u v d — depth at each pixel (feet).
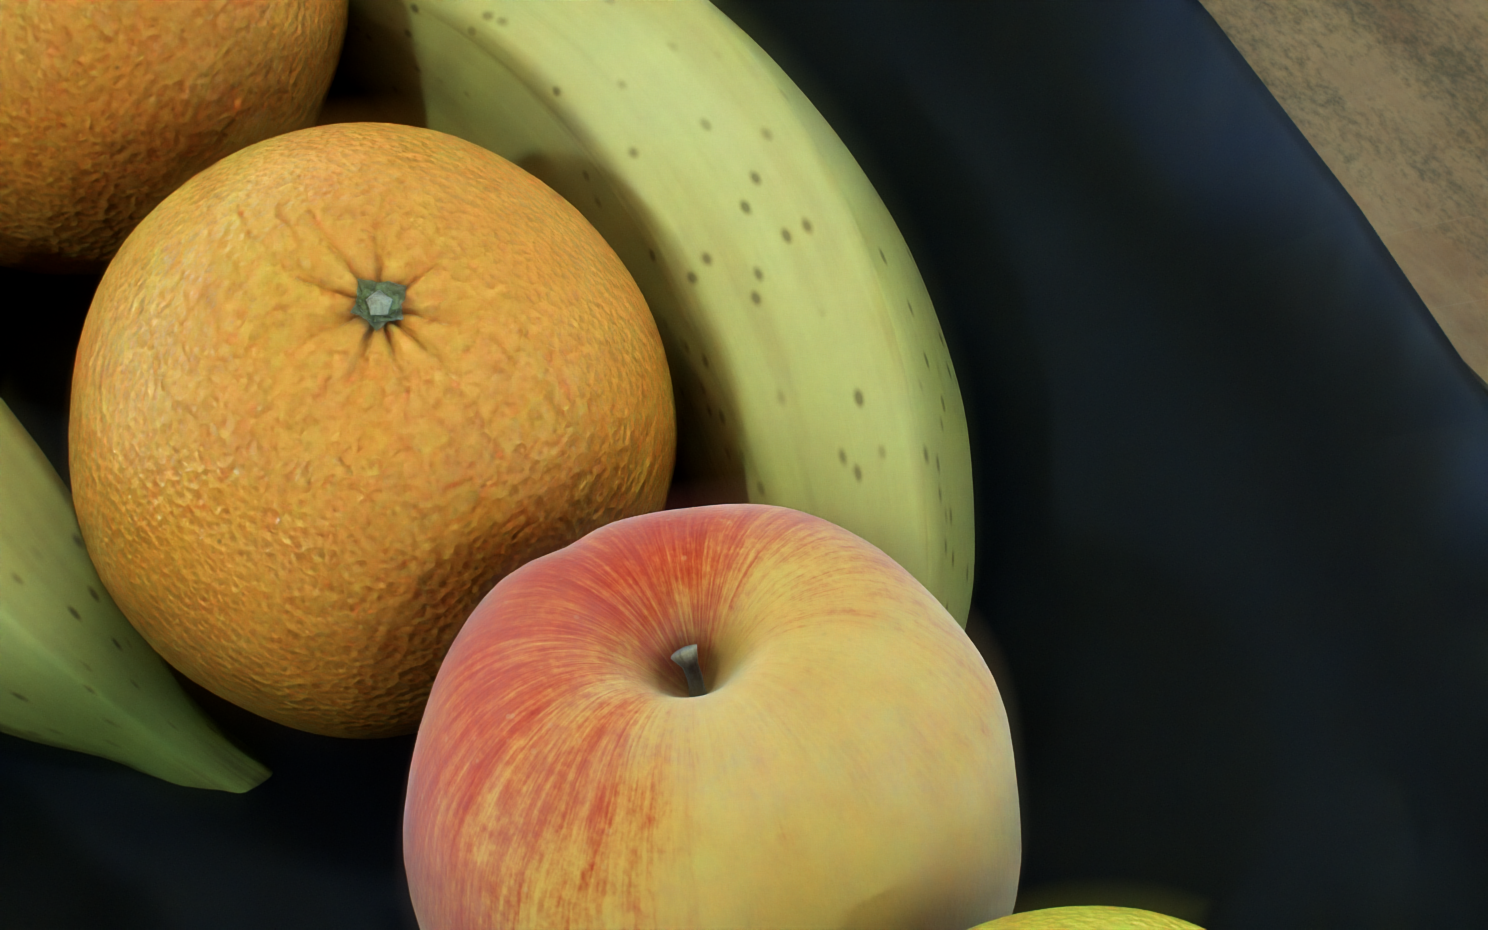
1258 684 1.527
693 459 1.601
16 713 1.566
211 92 1.626
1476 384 1.484
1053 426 1.615
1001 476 1.621
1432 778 1.469
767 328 1.561
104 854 1.560
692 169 1.592
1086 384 1.612
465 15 1.664
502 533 1.474
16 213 1.641
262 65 1.640
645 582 1.412
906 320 1.576
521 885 1.357
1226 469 1.566
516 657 1.385
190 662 1.530
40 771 1.584
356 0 1.727
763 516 1.431
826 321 1.561
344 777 1.604
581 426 1.487
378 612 1.475
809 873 1.340
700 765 1.342
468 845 1.372
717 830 1.336
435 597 1.476
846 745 1.349
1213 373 1.578
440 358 1.466
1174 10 1.603
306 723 1.542
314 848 1.577
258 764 1.600
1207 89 1.589
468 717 1.382
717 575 1.412
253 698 1.529
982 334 1.646
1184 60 1.599
